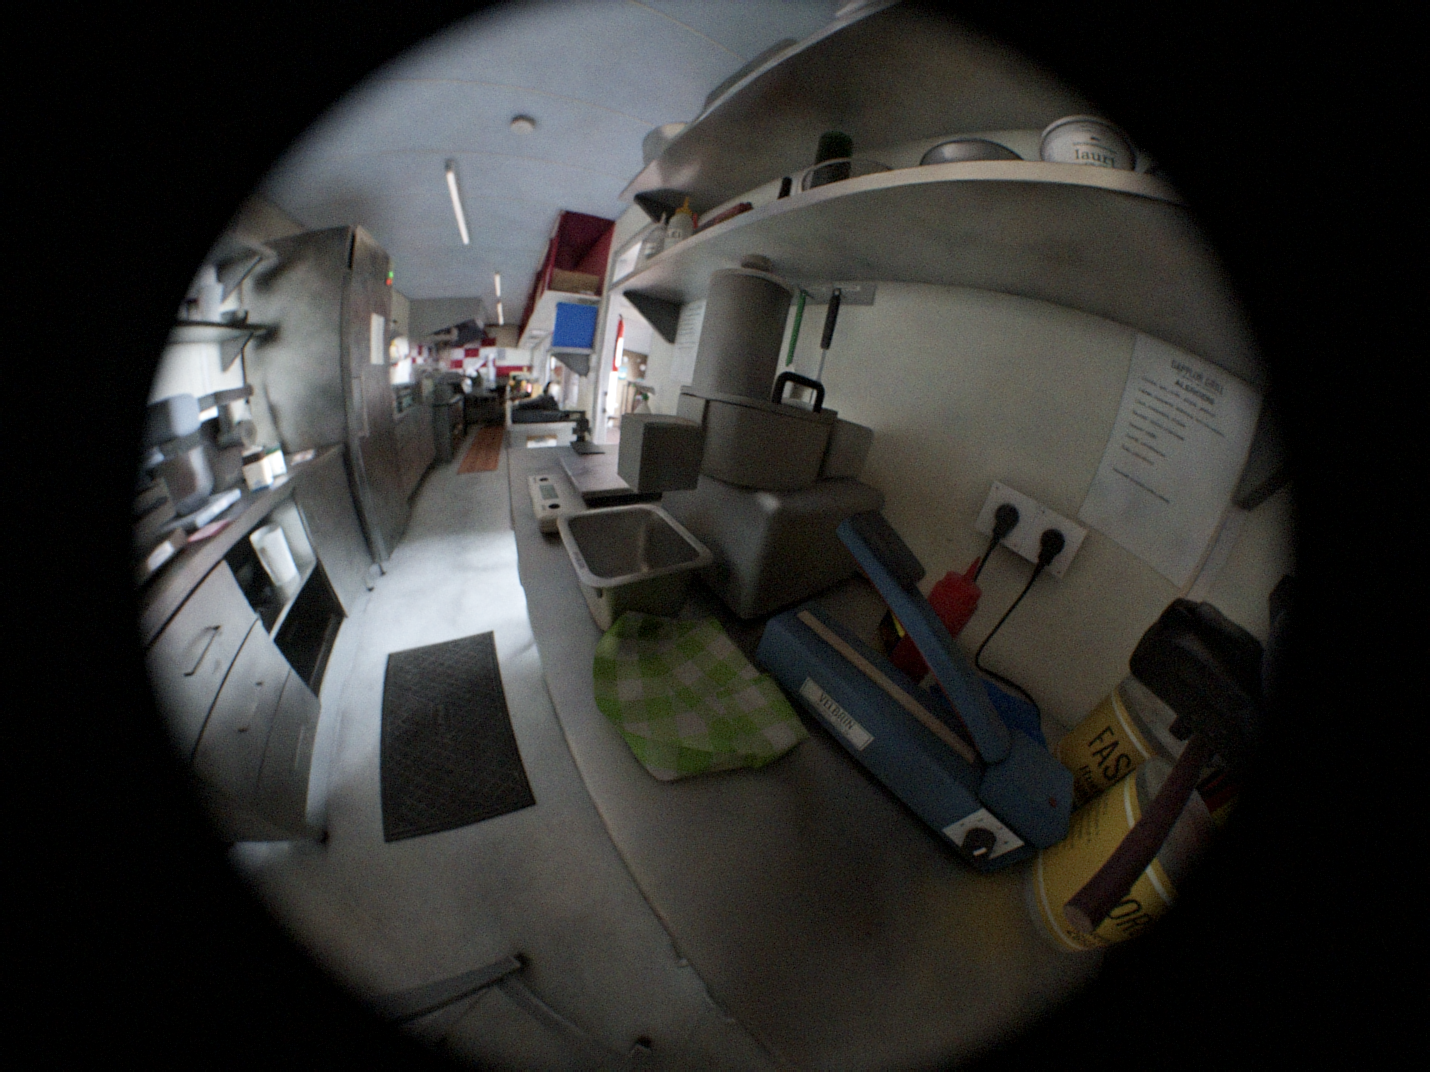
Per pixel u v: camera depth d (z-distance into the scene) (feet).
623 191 2.063
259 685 0.813
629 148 2.239
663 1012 0.766
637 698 0.959
